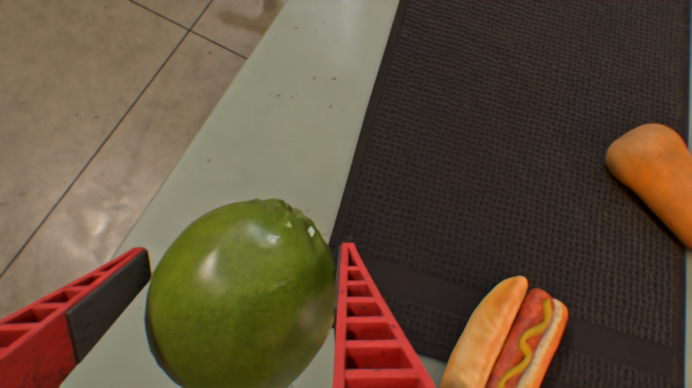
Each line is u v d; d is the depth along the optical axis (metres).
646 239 0.420
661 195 0.394
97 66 1.235
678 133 0.461
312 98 0.428
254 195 0.392
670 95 0.474
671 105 0.470
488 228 0.405
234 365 0.130
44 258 1.069
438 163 0.419
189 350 0.129
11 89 1.186
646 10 0.507
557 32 0.483
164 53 1.271
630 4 0.507
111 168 1.153
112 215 1.117
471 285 0.387
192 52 1.282
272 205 0.147
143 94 1.225
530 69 0.464
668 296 0.405
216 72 1.272
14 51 1.220
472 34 0.469
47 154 1.145
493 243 0.401
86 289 0.122
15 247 1.069
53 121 1.173
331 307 0.147
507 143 0.434
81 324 0.116
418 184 0.410
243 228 0.137
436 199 0.408
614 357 0.383
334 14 0.460
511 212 0.412
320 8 0.461
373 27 0.461
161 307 0.133
